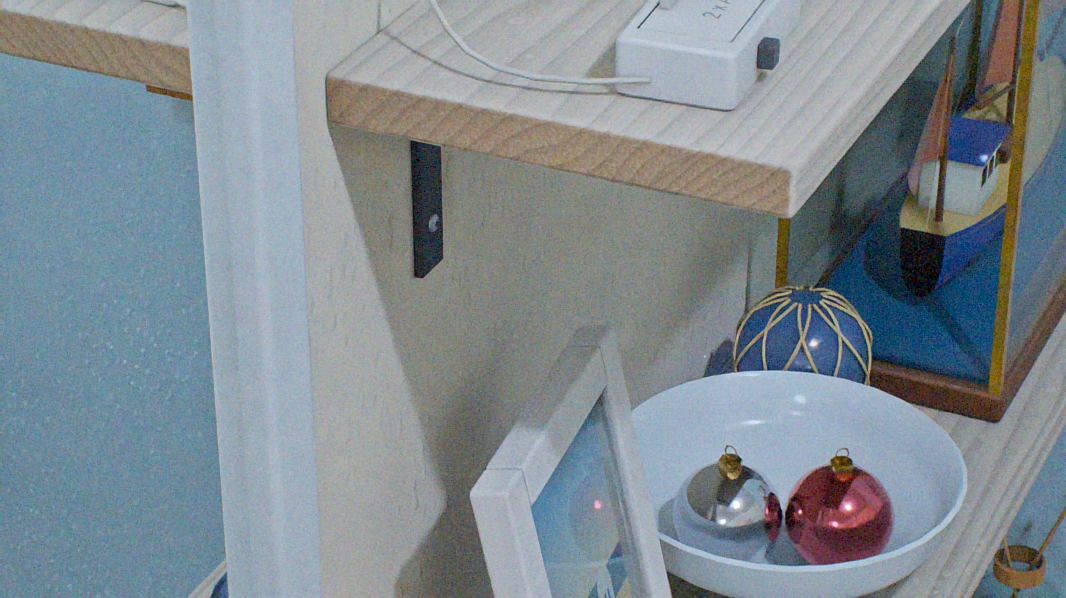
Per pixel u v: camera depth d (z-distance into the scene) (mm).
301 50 875
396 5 933
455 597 1099
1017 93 1231
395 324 988
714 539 1164
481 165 1030
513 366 1105
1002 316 1288
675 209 1250
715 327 1344
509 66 895
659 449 1238
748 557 1171
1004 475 1276
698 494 1169
